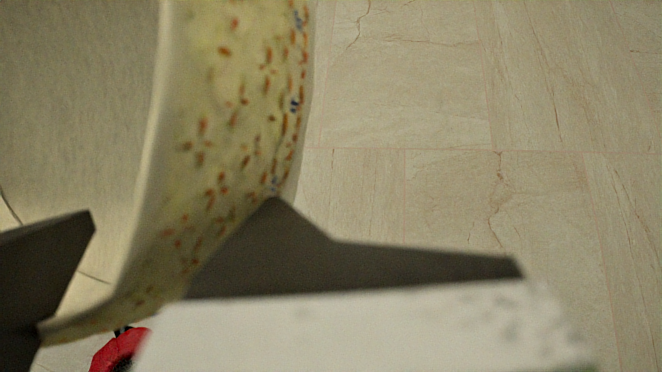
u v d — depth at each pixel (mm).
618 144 423
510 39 507
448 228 402
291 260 56
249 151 93
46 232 91
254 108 89
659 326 337
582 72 472
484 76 484
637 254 368
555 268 372
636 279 358
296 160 117
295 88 104
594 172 412
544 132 440
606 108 446
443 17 536
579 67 476
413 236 402
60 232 96
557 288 364
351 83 499
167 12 65
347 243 61
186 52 69
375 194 427
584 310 352
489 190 416
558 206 399
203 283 51
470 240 394
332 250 59
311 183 441
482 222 401
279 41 95
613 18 508
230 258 59
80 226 104
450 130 454
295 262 55
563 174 415
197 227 88
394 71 501
